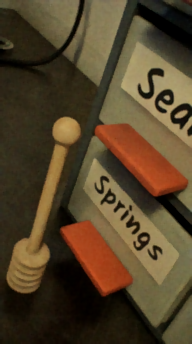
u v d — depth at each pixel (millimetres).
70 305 218
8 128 343
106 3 453
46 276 229
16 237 246
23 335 196
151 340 216
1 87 401
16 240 244
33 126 359
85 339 204
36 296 216
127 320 221
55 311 212
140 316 226
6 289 214
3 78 419
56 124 160
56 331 203
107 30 458
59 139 159
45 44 544
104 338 208
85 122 396
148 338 216
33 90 418
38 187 291
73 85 461
